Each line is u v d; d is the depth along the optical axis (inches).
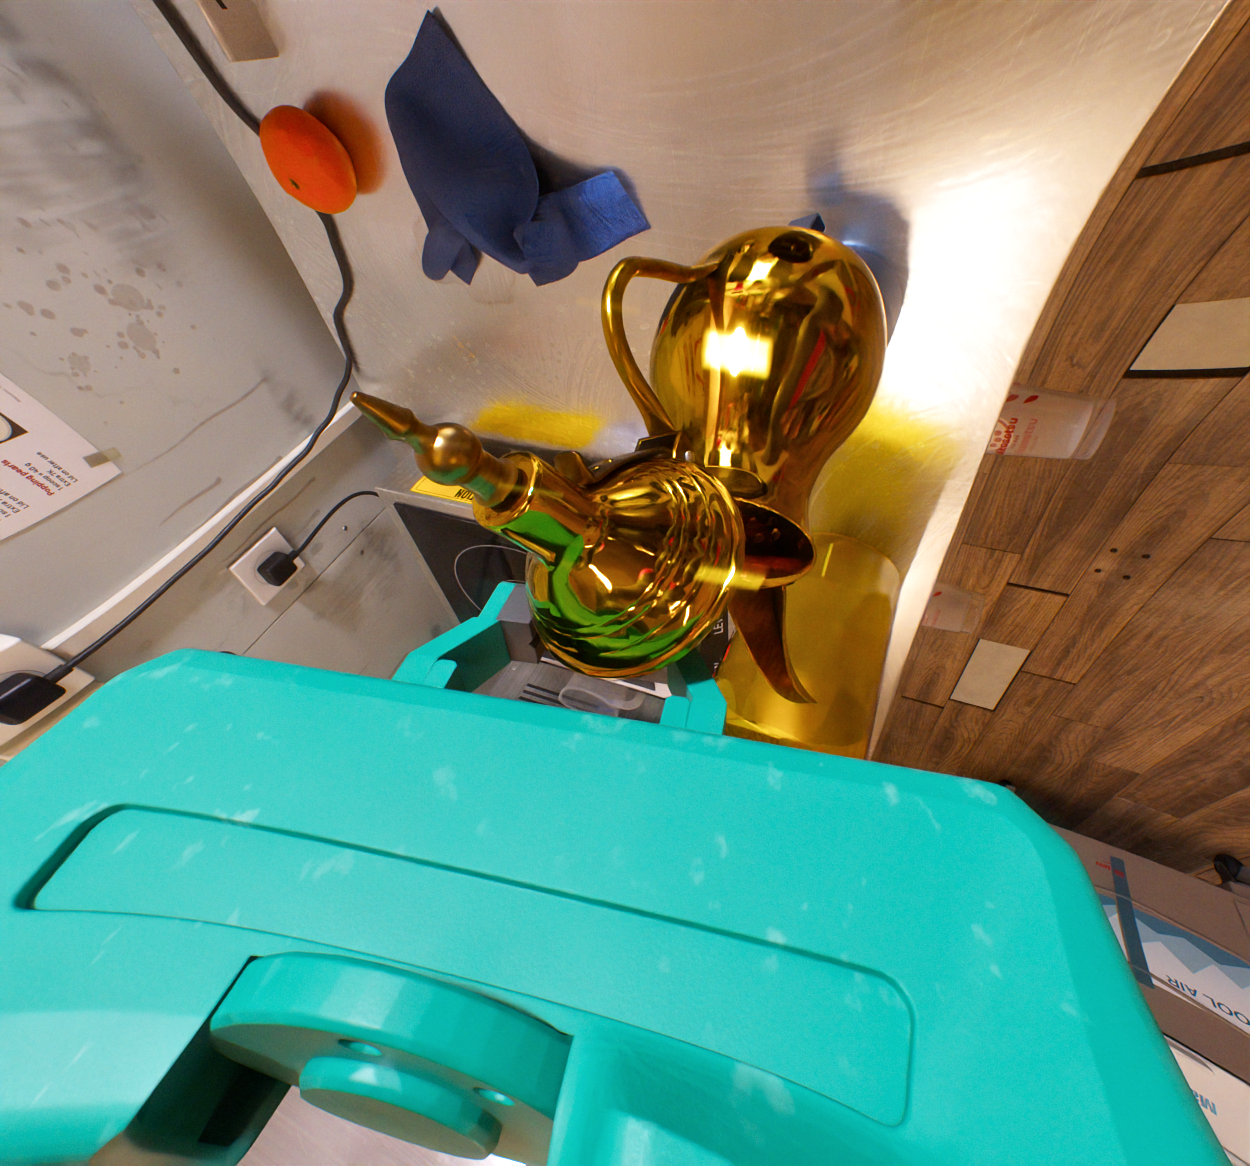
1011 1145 3.52
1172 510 54.65
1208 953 78.55
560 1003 4.06
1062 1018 3.78
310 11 20.46
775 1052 3.85
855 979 4.08
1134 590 61.62
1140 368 47.85
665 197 19.69
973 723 86.77
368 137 22.22
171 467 30.42
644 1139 3.25
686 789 4.96
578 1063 3.75
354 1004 3.60
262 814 5.03
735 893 4.39
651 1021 3.97
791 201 18.43
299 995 3.70
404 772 5.22
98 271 26.96
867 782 4.92
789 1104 3.60
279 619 37.81
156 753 5.52
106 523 28.75
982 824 4.63
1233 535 54.83
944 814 4.71
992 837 4.55
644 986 4.10
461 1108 3.94
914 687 85.89
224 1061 4.82
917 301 19.11
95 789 5.33
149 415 29.16
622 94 18.19
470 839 4.77
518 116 19.70
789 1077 3.78
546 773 5.13
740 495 7.03
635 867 4.55
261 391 33.41
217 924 4.49
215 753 5.48
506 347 26.67
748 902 4.34
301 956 3.89
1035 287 17.80
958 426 21.53
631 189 19.91
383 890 4.64
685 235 20.30
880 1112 3.71
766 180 18.28
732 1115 3.46
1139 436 51.09
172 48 23.38
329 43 20.76
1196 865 91.29
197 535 31.83
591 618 5.69
